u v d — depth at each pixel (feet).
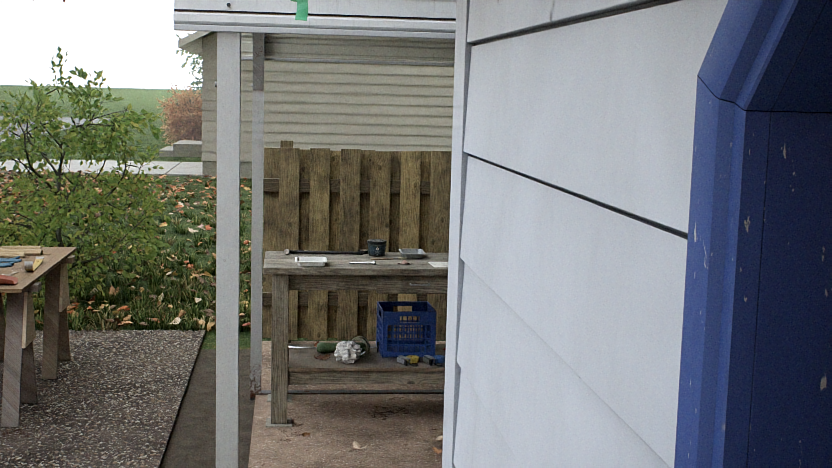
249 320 27.881
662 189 3.267
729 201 2.600
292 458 17.728
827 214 2.592
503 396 5.625
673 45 3.245
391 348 20.845
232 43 10.186
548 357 4.756
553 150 4.617
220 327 10.520
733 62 2.504
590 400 4.096
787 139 2.557
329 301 25.528
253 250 20.965
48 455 17.621
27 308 19.278
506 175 5.711
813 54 2.407
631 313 3.570
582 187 4.138
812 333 2.628
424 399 21.317
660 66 3.348
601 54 3.989
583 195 4.138
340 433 19.078
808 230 2.592
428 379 19.688
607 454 3.854
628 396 3.552
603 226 3.935
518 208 5.376
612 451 3.801
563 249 4.483
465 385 6.917
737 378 2.621
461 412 7.004
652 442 3.306
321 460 17.670
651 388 3.342
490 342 6.042
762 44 2.428
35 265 20.846
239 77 10.233
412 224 25.449
